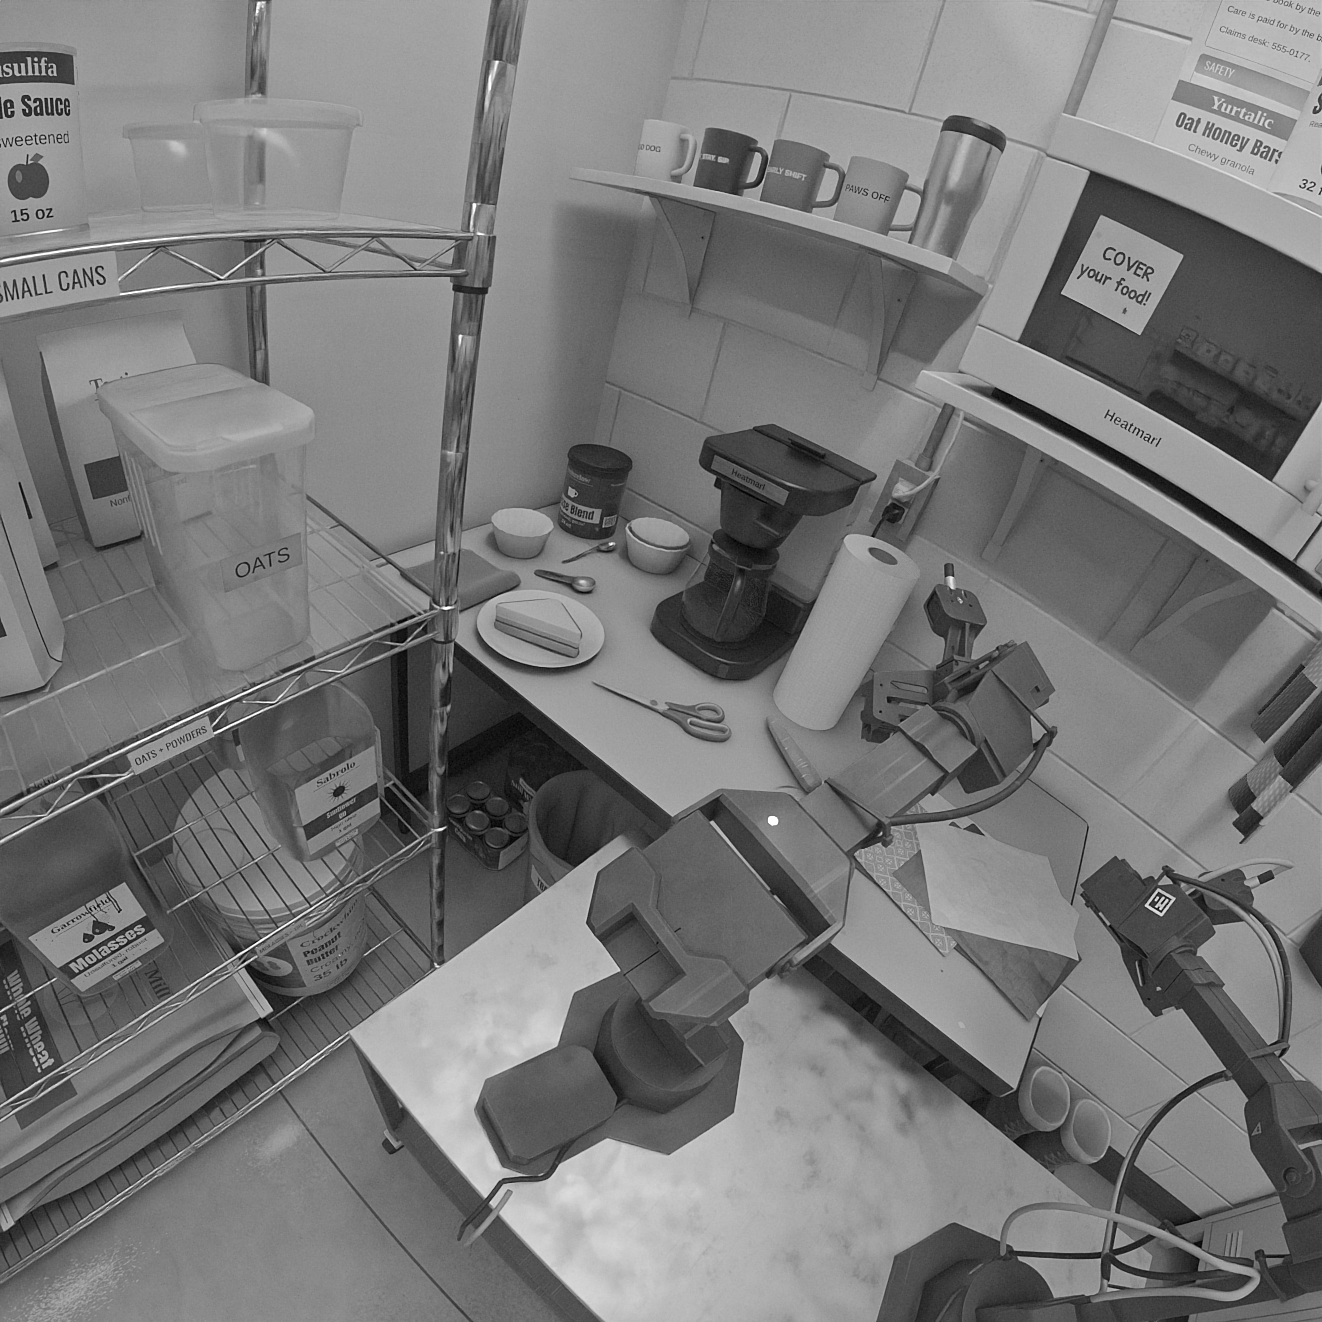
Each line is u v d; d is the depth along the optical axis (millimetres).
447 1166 886
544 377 1137
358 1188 992
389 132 643
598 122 831
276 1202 938
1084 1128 1058
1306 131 252
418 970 1335
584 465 1159
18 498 394
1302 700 561
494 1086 559
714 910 310
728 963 293
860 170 633
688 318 1066
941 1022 636
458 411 489
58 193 253
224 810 927
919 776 365
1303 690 563
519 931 742
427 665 1406
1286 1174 229
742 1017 709
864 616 820
